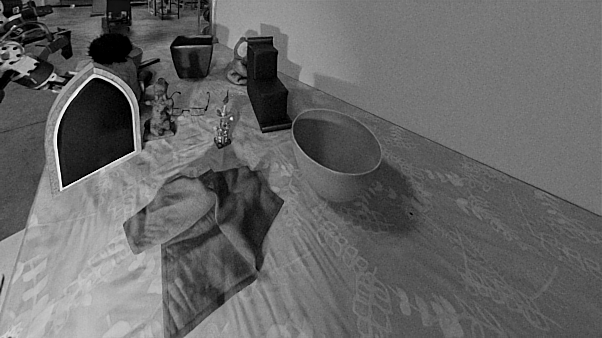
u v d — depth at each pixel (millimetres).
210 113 609
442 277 234
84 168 351
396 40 564
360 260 257
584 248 251
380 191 360
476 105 425
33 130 1384
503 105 391
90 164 358
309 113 459
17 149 1203
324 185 308
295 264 254
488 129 408
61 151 324
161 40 4140
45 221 284
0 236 752
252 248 253
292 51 889
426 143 481
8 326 182
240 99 699
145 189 354
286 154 456
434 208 324
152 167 403
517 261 244
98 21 5864
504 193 342
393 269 246
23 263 233
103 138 375
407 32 541
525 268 236
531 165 356
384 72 590
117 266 242
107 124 379
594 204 296
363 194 355
